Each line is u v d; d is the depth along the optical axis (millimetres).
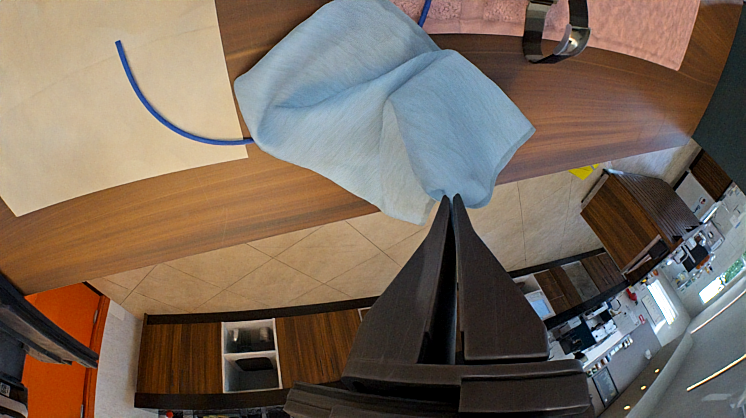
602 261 3725
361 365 66
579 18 95
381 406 61
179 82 121
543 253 3220
